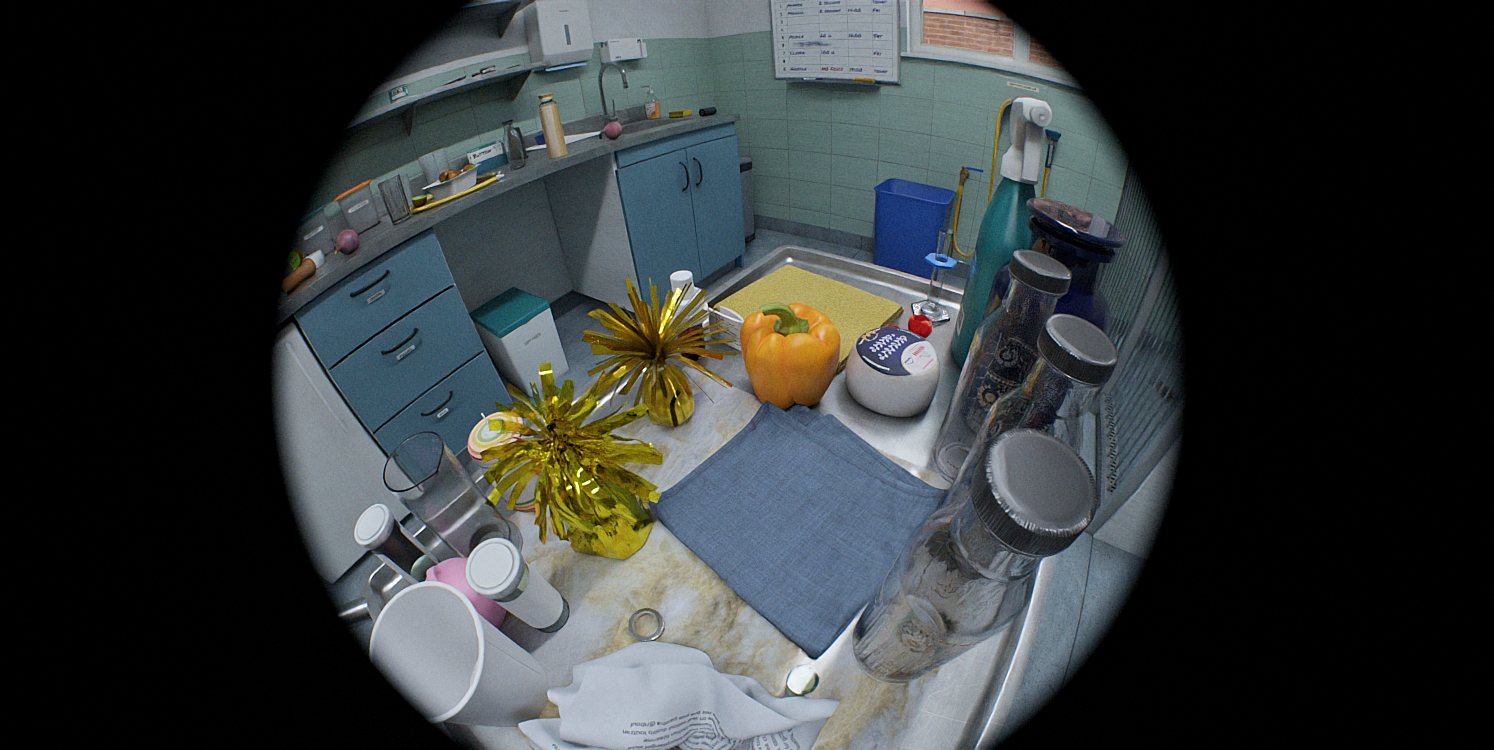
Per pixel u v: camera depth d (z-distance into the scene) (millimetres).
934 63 1558
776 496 303
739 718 149
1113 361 125
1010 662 172
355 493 969
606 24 1595
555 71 1536
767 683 203
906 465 317
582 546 270
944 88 1616
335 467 894
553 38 1336
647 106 1946
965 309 375
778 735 147
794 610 233
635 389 416
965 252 2098
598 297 2052
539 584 211
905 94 1761
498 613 218
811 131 2226
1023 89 1362
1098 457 1144
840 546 266
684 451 349
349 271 784
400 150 1152
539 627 219
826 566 256
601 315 319
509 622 234
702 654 208
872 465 317
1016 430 107
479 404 1310
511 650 176
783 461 328
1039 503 87
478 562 190
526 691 172
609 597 252
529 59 1403
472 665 199
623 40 1657
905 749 159
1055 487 89
